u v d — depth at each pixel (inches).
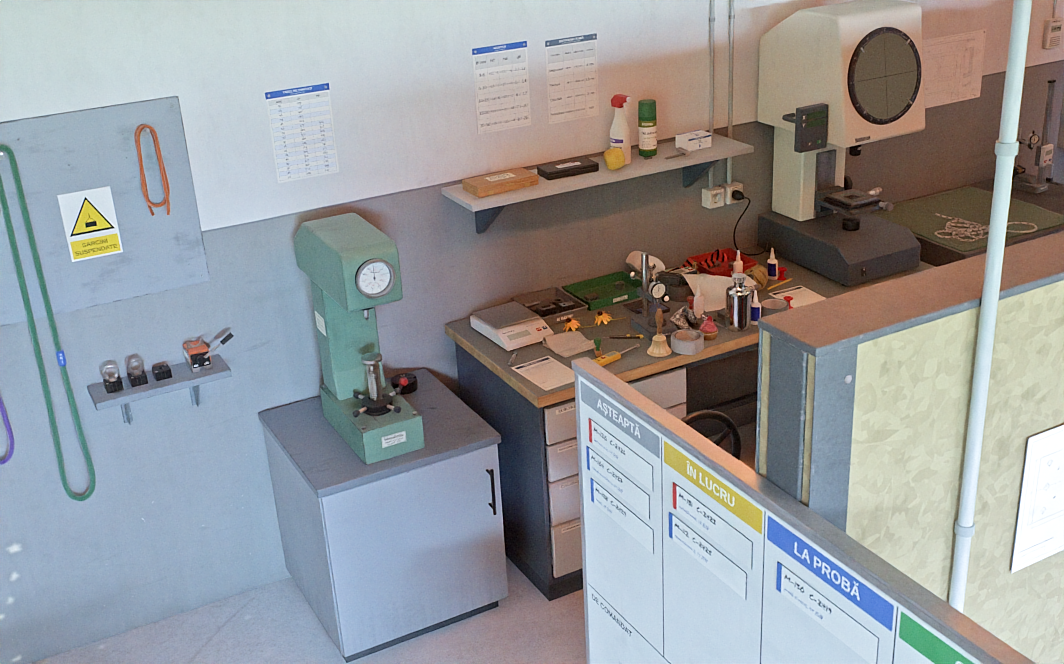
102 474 154.72
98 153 140.58
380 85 155.45
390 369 170.40
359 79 153.80
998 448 60.76
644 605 70.04
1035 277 57.89
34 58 134.47
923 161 208.59
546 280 178.34
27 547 153.10
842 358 52.80
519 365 157.48
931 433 57.73
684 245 188.92
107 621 162.04
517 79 164.67
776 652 58.68
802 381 53.27
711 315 169.70
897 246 178.95
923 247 188.51
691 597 64.86
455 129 162.78
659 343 158.02
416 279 167.59
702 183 186.53
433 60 157.87
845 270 175.31
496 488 155.74
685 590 65.27
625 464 67.75
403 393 164.45
